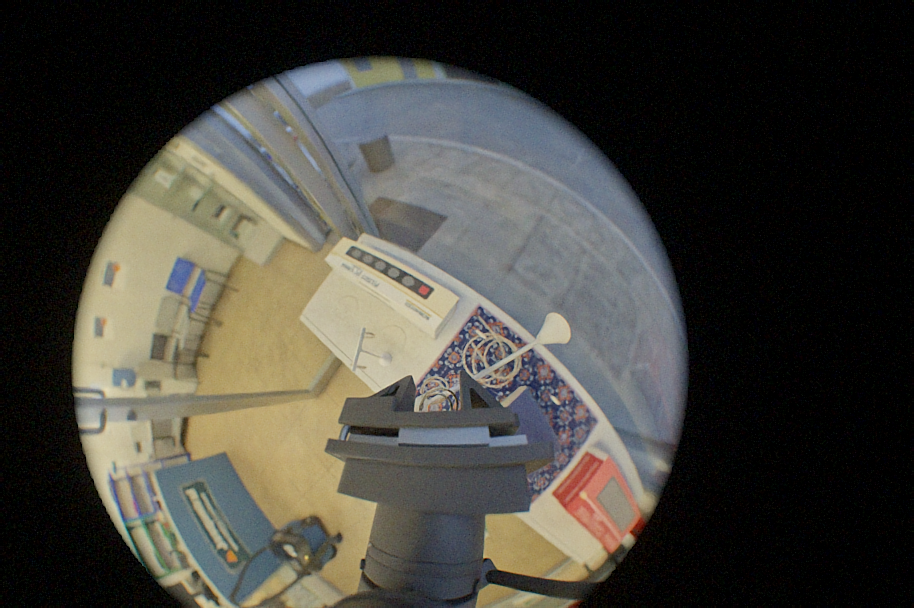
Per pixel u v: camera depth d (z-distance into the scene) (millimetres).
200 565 475
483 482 51
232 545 846
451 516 50
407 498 57
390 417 81
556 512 247
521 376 319
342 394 1119
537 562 570
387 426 81
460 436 65
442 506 50
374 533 58
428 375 385
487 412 65
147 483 1032
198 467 1189
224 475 1375
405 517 54
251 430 1420
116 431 886
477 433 63
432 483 58
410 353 401
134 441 1069
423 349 393
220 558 663
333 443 81
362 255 350
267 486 1337
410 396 120
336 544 1076
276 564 962
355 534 1031
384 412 84
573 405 270
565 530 222
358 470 71
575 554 178
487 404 92
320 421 1162
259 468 1376
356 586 989
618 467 187
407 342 405
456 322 373
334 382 1142
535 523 265
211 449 1771
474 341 357
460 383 113
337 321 467
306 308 508
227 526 965
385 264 331
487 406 93
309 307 504
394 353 413
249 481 1439
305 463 1191
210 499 1045
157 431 1749
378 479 66
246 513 1224
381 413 85
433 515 51
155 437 1728
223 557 690
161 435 1854
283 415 1279
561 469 263
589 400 254
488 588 649
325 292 489
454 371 368
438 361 380
